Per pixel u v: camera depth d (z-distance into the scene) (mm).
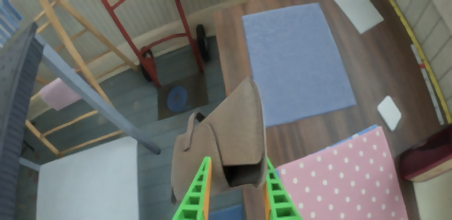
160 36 1264
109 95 1346
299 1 380
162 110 1214
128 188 841
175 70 1309
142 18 1138
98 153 931
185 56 1336
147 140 983
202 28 1145
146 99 1270
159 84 1253
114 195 839
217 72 1247
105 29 1109
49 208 866
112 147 928
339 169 260
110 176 875
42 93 746
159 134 1166
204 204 117
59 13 897
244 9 393
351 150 265
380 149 256
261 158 129
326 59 324
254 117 142
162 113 1206
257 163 131
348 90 298
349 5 359
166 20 1201
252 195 271
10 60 325
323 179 260
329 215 242
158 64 1355
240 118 149
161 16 1168
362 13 347
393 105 269
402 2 363
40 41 383
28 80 311
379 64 304
